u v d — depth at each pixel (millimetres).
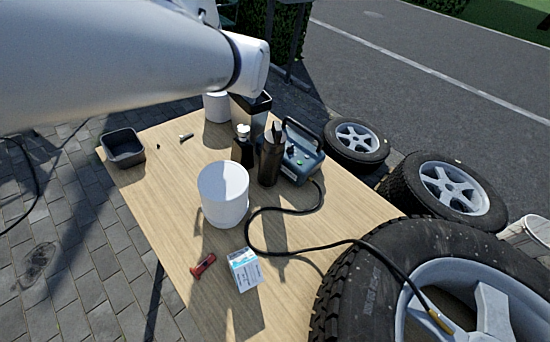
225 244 592
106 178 1516
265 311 504
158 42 152
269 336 475
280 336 477
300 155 725
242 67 334
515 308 444
